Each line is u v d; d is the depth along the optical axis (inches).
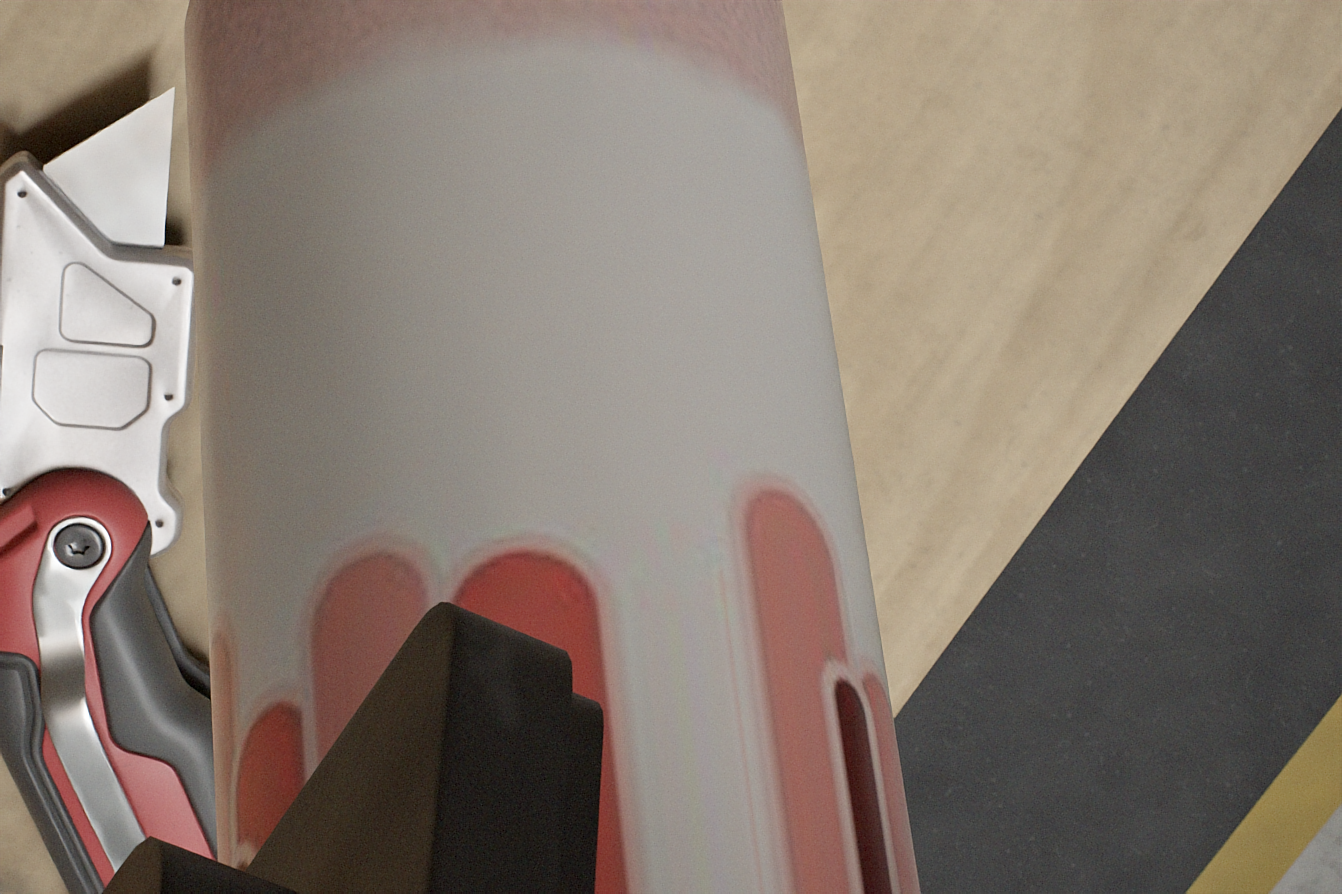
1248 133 22.04
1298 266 60.48
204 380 7.15
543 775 5.49
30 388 21.73
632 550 6.43
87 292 21.51
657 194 6.91
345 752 5.89
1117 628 63.23
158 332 21.63
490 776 5.43
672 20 7.19
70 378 21.74
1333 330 61.01
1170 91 21.90
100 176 21.32
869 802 6.46
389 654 6.37
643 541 6.45
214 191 7.26
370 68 7.05
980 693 63.63
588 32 7.07
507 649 5.64
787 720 6.38
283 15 7.24
